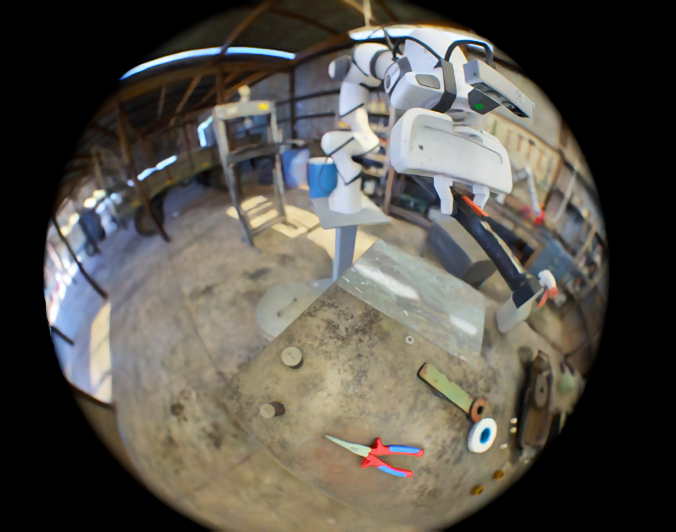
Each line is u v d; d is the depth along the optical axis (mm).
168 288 1468
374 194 2737
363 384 282
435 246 1292
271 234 2105
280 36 735
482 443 118
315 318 388
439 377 262
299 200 2844
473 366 268
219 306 1351
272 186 3525
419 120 109
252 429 209
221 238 2104
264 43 840
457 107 88
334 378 293
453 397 224
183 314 1257
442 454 145
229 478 385
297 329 368
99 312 993
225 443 586
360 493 115
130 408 438
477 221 136
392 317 383
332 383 286
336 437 209
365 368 305
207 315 1277
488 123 870
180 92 1437
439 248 1242
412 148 125
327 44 1050
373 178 2842
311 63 1589
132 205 1622
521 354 242
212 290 1475
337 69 263
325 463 170
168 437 450
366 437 206
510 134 723
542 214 778
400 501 83
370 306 408
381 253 543
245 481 400
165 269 1693
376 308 402
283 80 2133
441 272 483
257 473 470
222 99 1458
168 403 662
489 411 176
